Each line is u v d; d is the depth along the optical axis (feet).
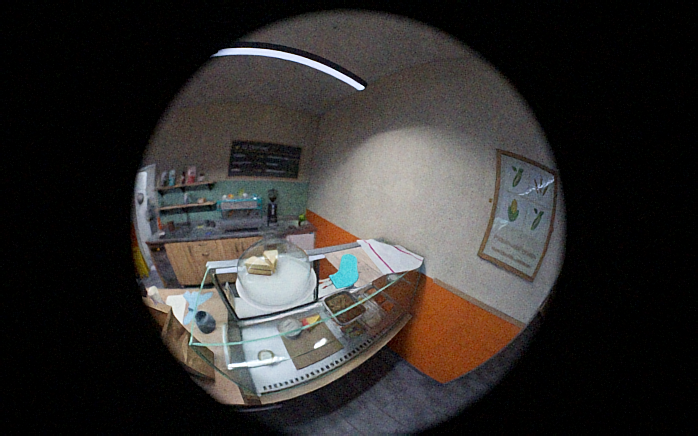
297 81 2.779
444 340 1.791
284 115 5.000
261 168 5.488
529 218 0.627
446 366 1.410
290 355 1.324
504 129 0.641
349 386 1.808
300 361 1.266
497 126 0.749
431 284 2.362
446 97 1.361
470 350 1.111
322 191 6.147
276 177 6.192
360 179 4.018
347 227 4.724
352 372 2.336
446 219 2.114
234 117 3.285
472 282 1.603
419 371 1.996
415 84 1.782
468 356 1.066
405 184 2.809
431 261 2.398
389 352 3.109
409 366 2.352
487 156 1.189
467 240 1.764
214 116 2.417
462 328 1.526
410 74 1.712
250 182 5.387
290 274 1.370
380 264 2.015
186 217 3.160
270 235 5.341
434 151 2.088
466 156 1.555
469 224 1.724
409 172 2.678
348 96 4.045
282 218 7.234
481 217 1.513
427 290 2.428
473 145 1.361
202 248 3.174
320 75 2.576
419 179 2.505
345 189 4.679
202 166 3.197
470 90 0.788
